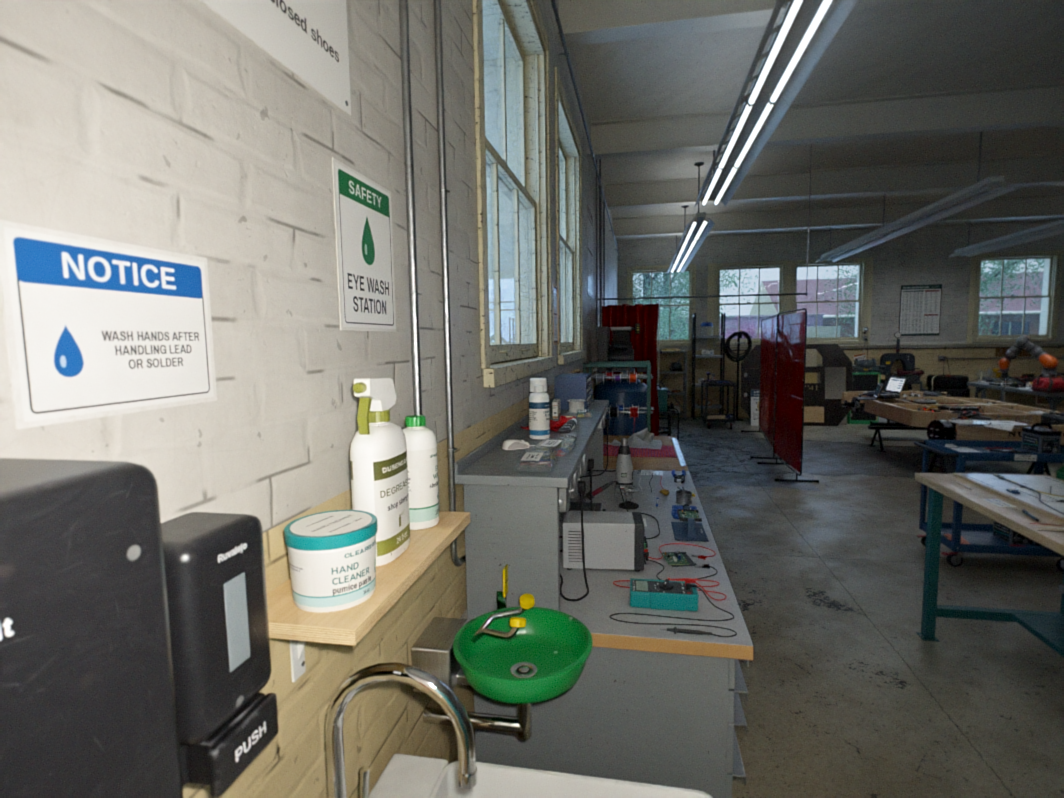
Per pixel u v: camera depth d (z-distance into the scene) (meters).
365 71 0.986
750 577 3.852
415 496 0.957
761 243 11.177
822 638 3.060
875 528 4.797
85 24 0.490
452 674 1.186
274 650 0.747
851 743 2.267
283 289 0.762
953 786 2.044
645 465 3.309
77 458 0.484
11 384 0.433
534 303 2.891
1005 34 3.855
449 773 1.033
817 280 11.158
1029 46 4.021
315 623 0.649
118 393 0.520
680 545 2.020
